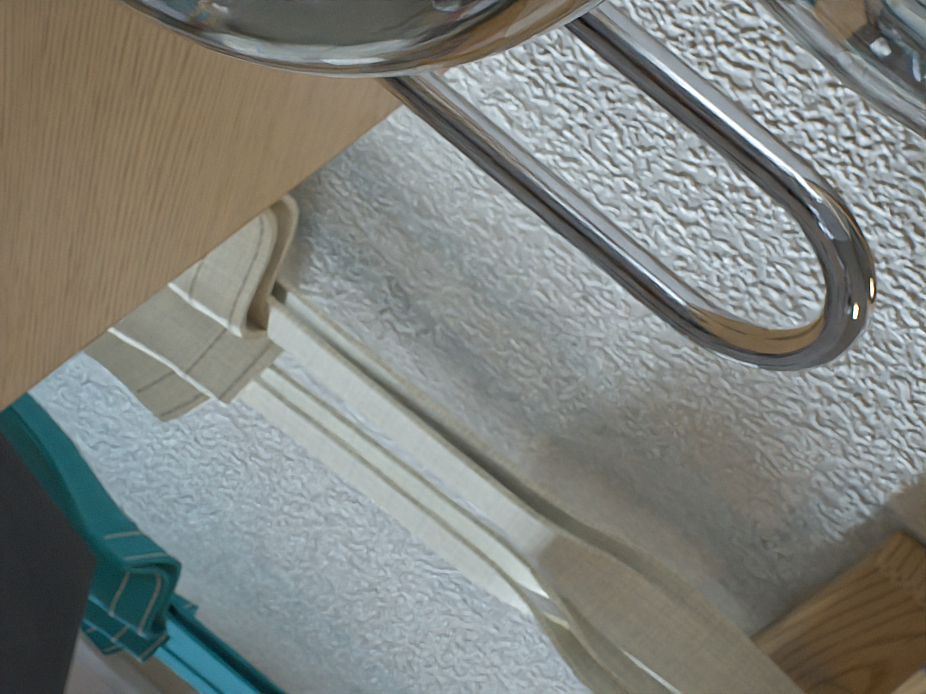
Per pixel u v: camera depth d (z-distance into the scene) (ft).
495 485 2.320
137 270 1.780
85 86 1.369
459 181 2.323
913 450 2.087
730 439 2.317
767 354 0.963
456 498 2.953
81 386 3.746
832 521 2.292
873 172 1.825
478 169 2.277
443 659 3.462
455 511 2.516
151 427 3.642
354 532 3.326
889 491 2.171
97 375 3.643
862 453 2.155
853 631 2.302
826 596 2.290
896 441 2.097
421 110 1.012
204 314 2.540
